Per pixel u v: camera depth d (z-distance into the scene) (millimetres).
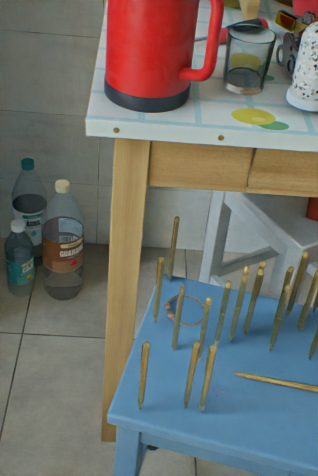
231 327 973
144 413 884
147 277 1756
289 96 907
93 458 1325
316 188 960
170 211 1777
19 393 1431
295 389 938
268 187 958
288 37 983
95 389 1458
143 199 969
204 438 863
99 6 1425
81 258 1596
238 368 959
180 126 851
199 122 863
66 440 1352
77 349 1542
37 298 1659
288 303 1029
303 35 859
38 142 1638
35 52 1490
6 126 1609
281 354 987
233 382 938
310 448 864
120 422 881
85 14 1436
